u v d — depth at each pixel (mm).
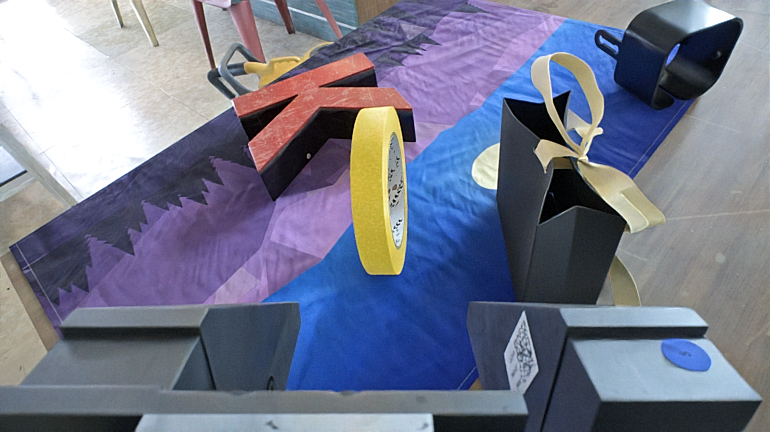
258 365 116
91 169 1894
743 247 307
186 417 61
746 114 392
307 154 431
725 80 426
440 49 542
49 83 2516
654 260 311
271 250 370
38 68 2677
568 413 80
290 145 405
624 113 415
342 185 409
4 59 2852
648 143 385
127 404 63
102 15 3111
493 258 331
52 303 368
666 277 301
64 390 65
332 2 2104
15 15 3401
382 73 526
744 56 445
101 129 2098
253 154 393
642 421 70
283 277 350
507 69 492
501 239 342
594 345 77
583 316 81
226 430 59
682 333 80
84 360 74
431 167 407
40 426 63
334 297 330
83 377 71
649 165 370
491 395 64
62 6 3371
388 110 283
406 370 285
